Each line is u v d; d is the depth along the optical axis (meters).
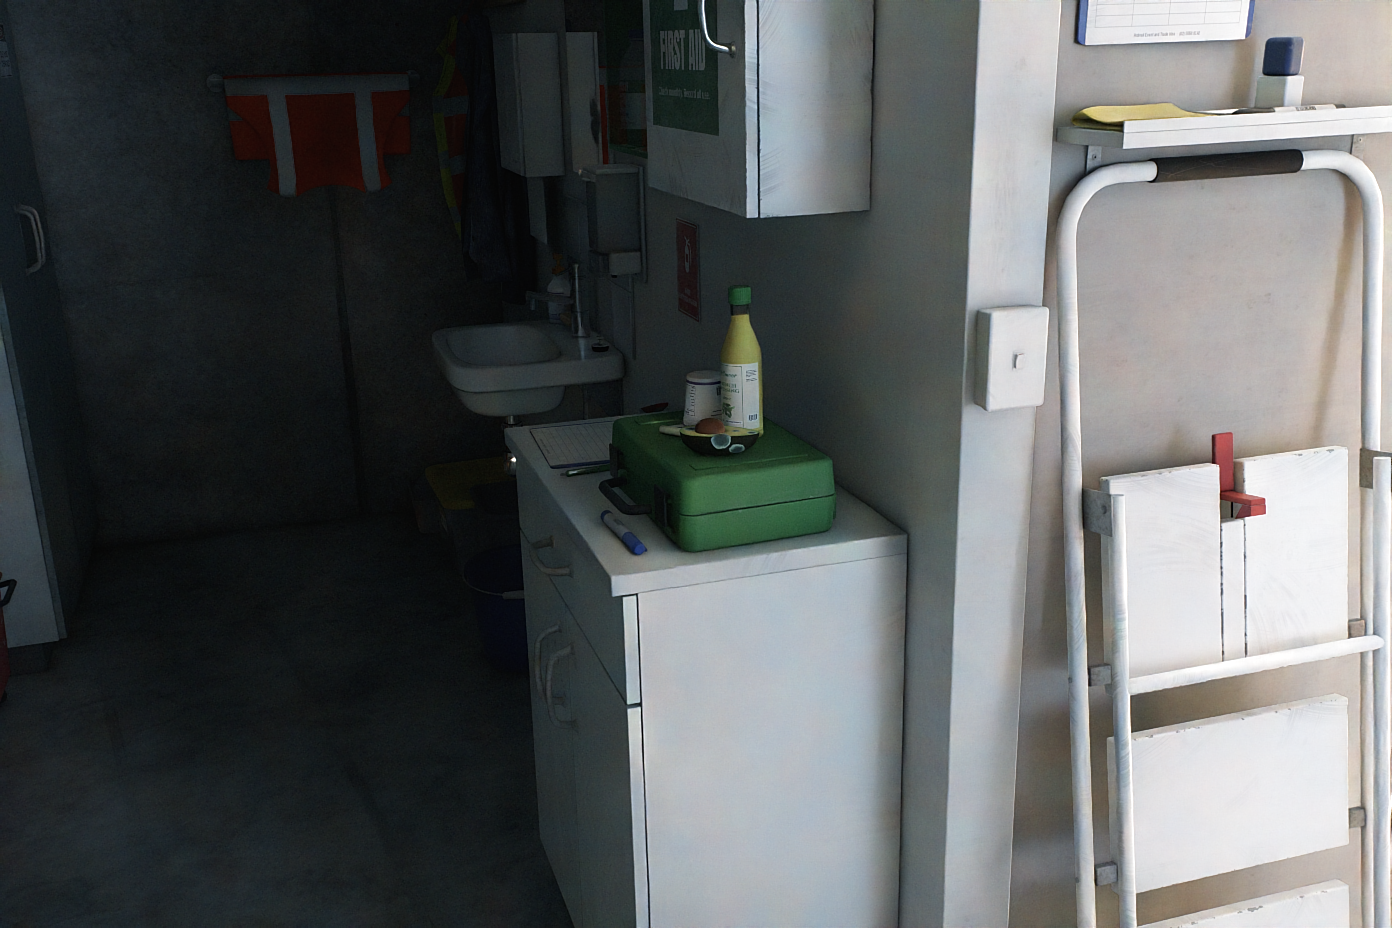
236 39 4.018
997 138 1.473
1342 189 1.659
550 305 3.317
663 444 1.788
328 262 4.280
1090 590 1.715
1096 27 1.484
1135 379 1.644
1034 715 1.745
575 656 1.959
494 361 3.331
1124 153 1.549
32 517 3.341
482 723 3.130
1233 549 1.642
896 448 1.736
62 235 4.022
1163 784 1.656
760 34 1.615
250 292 4.232
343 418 4.436
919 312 1.631
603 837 1.915
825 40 1.642
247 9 4.005
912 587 1.739
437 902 2.483
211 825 2.751
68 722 3.193
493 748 3.017
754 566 1.669
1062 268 1.525
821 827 1.819
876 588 1.738
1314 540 1.678
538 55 3.261
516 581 3.534
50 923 2.462
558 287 3.297
